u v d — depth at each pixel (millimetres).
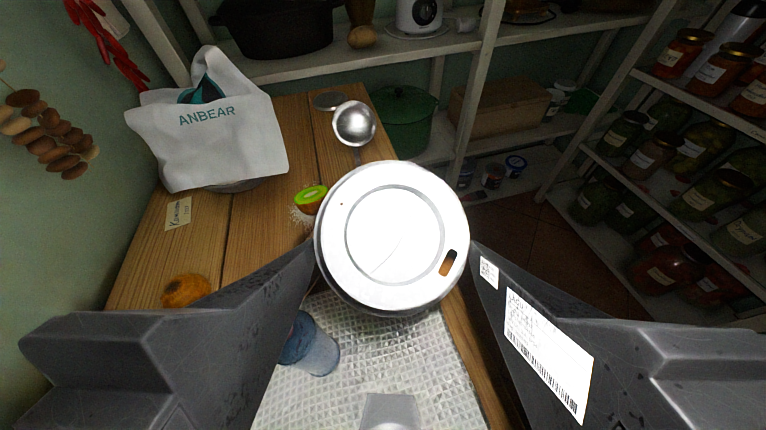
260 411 252
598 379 56
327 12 675
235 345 72
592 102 1192
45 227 289
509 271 92
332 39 745
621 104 1199
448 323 297
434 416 243
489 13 661
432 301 110
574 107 1190
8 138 273
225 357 69
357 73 1020
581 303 73
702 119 943
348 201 106
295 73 653
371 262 107
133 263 369
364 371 270
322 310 312
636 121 918
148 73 530
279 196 439
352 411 249
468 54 1077
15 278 253
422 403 250
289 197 436
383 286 101
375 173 108
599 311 70
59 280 290
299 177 466
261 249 373
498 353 999
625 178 965
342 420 245
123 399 53
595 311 70
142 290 342
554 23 770
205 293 325
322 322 303
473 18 724
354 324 300
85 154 312
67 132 292
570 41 1150
